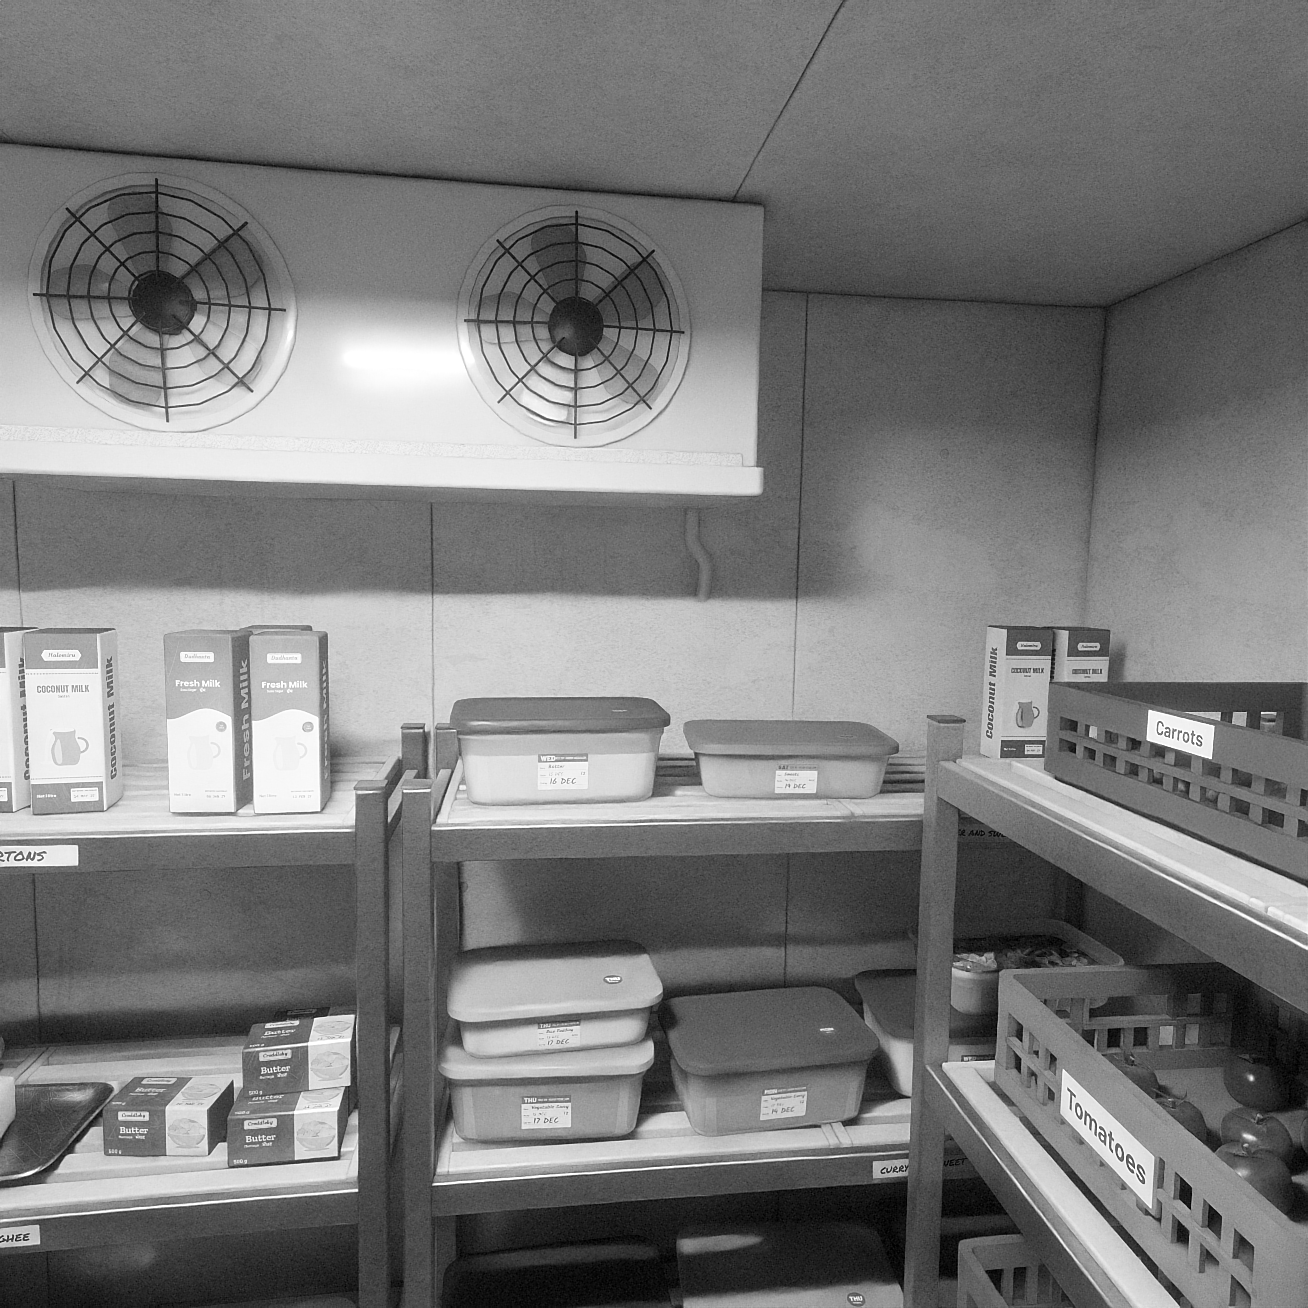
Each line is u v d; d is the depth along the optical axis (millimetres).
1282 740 670
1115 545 1516
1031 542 1576
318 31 779
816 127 927
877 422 1519
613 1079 1166
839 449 1516
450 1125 1210
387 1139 1097
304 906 1478
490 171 1046
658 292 1097
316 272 1054
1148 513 1437
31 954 1431
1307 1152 931
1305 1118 1002
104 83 877
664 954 1565
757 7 731
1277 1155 895
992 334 1529
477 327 1067
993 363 1535
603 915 1544
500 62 818
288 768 1084
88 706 1071
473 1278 1342
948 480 1545
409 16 753
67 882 1427
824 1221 1466
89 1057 1369
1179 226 1184
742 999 1332
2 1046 1312
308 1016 1358
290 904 1475
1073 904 1590
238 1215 1077
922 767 1402
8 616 1378
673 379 1112
